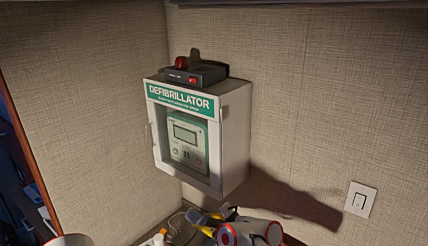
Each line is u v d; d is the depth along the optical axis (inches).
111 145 39.80
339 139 30.19
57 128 32.99
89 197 39.17
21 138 30.58
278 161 37.00
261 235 25.86
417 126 24.83
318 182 33.99
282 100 33.21
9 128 68.61
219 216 37.08
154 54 41.49
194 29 38.41
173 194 54.36
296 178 36.02
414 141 25.42
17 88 28.59
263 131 36.85
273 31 30.76
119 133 40.34
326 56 27.93
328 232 35.73
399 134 26.04
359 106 27.55
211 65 36.69
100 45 34.45
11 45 27.20
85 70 33.80
